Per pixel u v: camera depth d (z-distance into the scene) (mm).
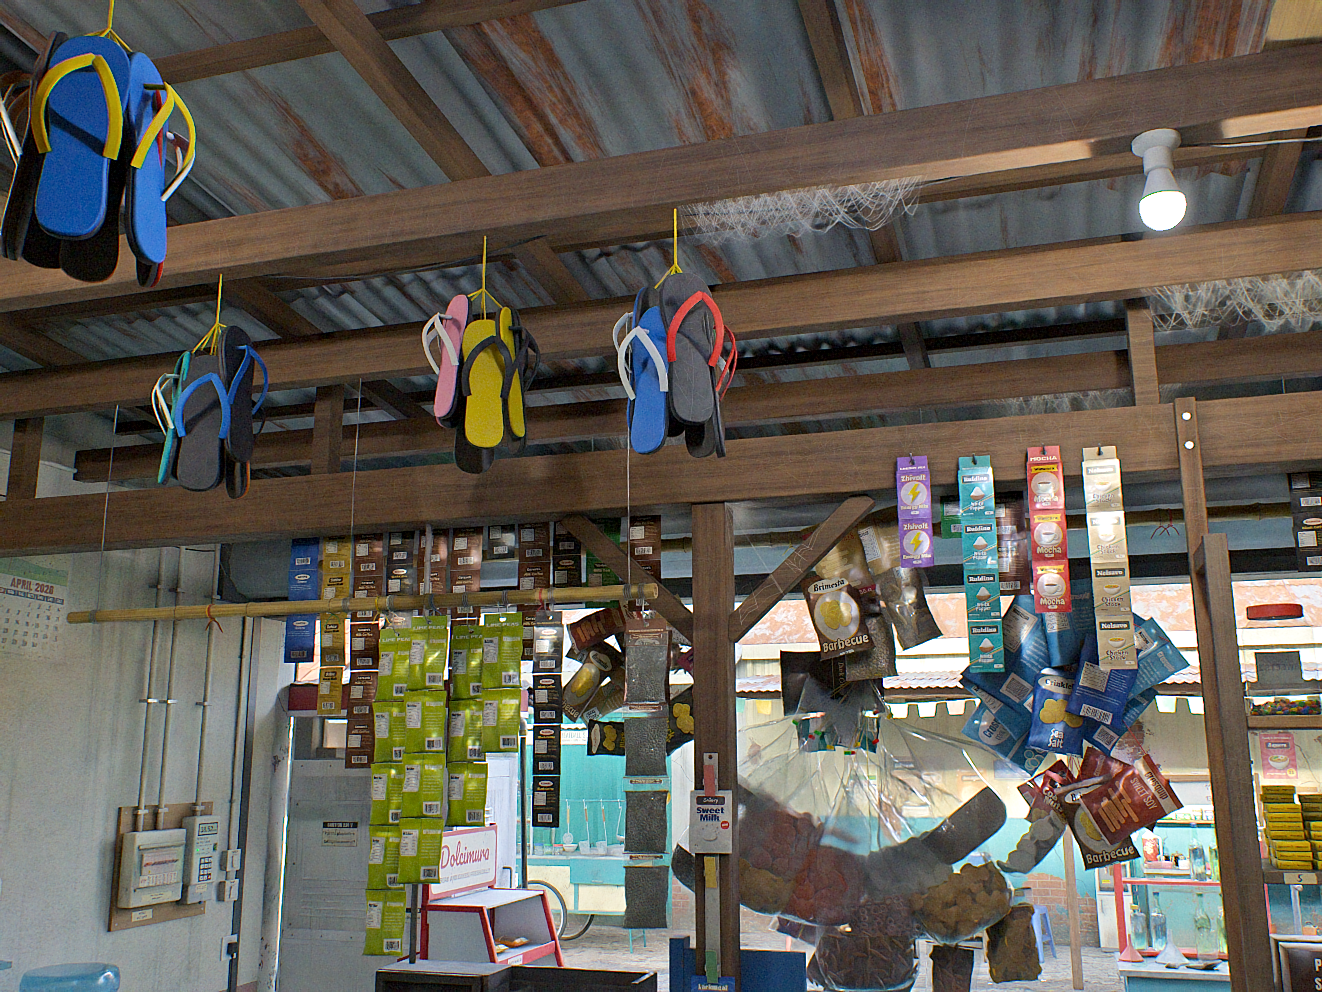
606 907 11427
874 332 3394
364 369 2881
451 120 2492
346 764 3043
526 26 2218
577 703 3282
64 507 3302
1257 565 3762
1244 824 2041
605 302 2958
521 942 4236
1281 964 2083
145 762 4159
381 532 3109
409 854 2587
